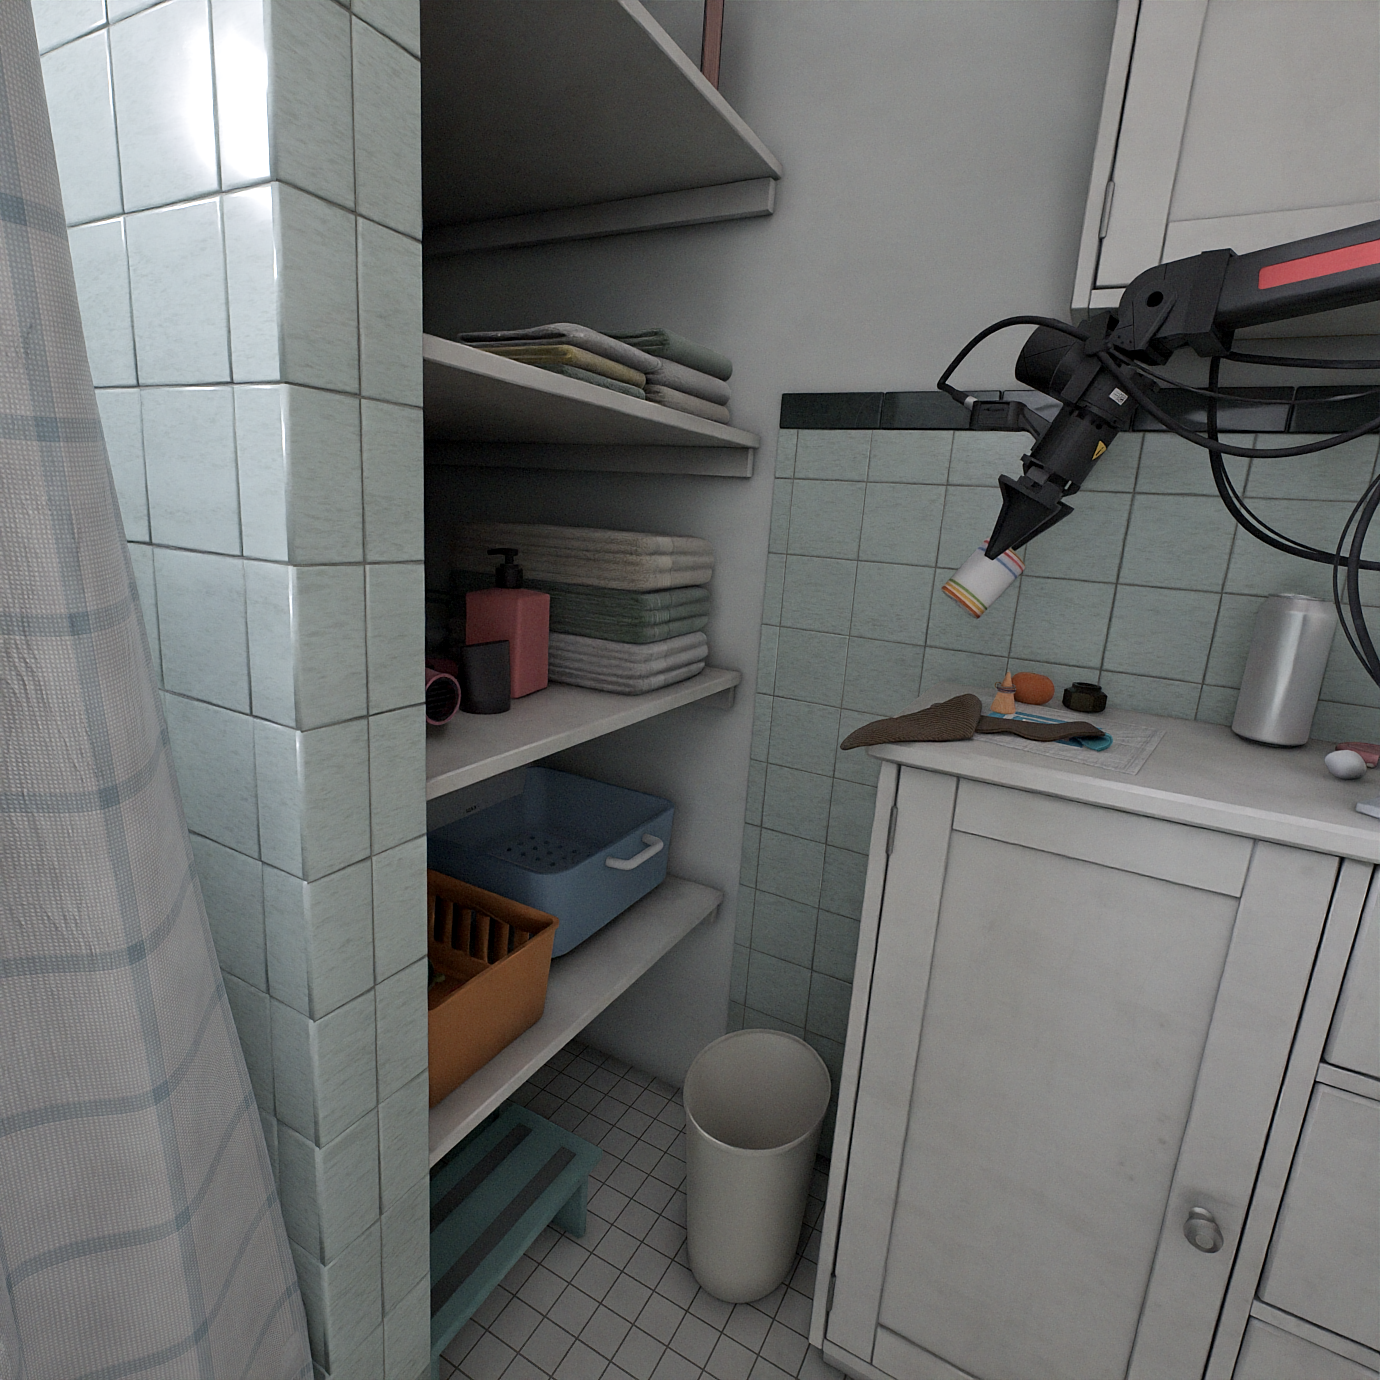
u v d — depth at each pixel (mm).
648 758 1333
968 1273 805
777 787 1215
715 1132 1164
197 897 495
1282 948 620
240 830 561
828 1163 1269
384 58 482
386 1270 662
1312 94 677
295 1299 591
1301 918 611
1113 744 767
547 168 1074
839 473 1089
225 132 451
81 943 398
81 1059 412
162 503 543
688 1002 1375
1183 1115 681
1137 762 710
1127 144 740
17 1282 417
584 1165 1075
